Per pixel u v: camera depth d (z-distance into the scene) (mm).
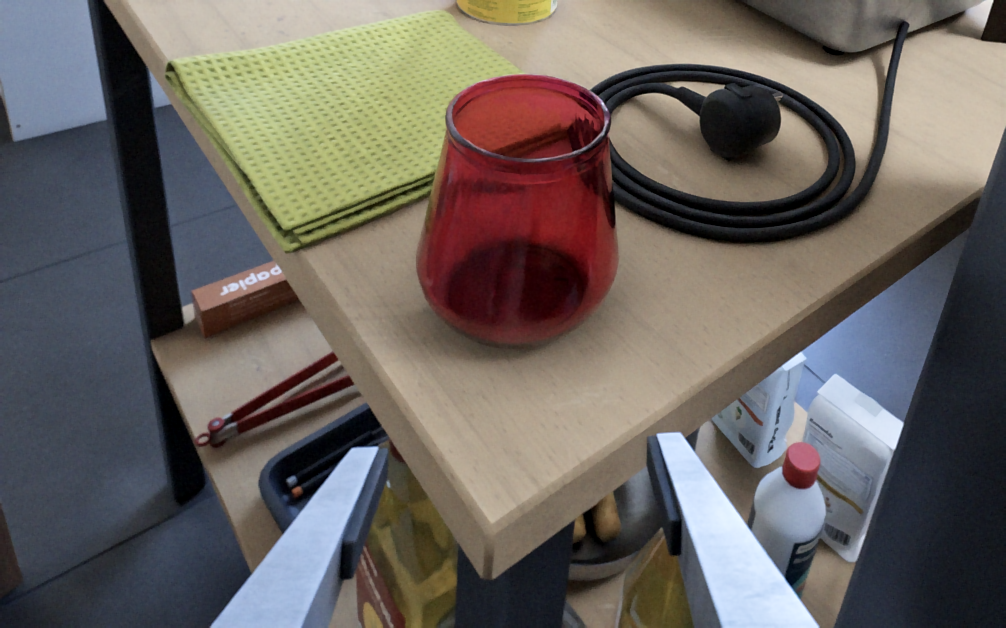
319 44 537
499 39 600
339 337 364
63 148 1787
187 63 488
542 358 353
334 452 924
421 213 423
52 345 1354
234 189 449
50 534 1100
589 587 845
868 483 860
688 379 353
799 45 657
